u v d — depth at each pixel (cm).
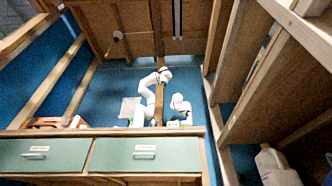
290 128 84.6
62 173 76.6
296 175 68.2
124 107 172.1
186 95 177.4
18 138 91.3
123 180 96.6
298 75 51.9
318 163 77.9
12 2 251.6
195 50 212.5
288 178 67.9
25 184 106.2
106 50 214.6
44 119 104.3
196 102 169.9
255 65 57.4
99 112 170.3
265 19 72.5
